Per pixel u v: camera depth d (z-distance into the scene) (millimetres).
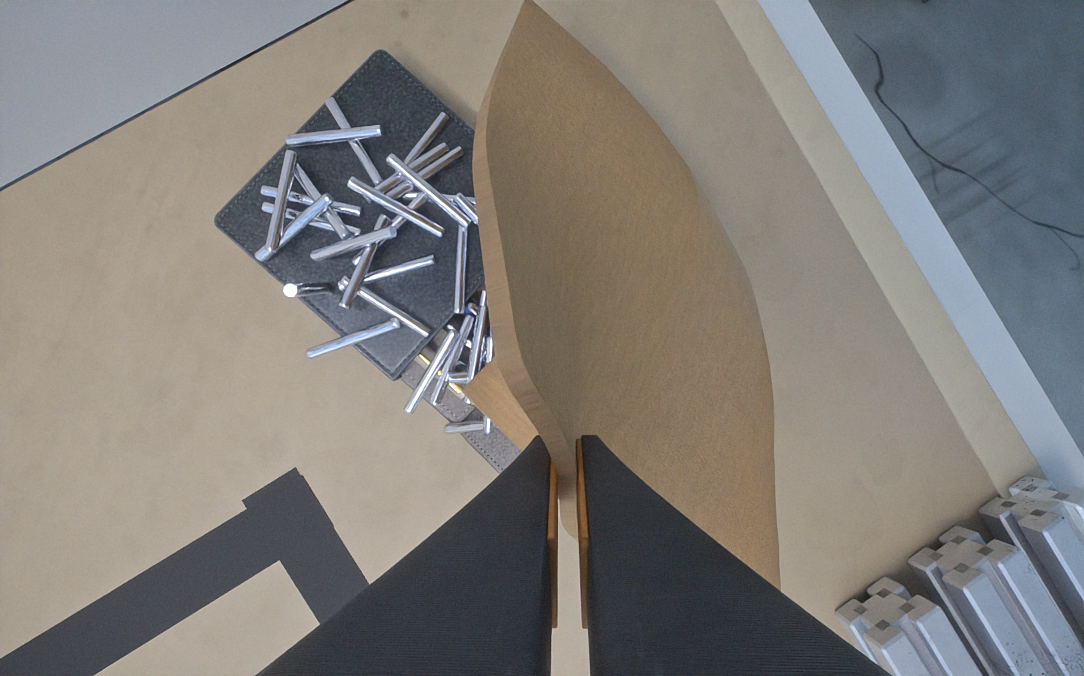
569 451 95
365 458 292
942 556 302
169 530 283
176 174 289
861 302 318
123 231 286
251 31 281
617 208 175
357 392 293
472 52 304
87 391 282
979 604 275
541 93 170
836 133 320
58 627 277
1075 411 1270
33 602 277
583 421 142
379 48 300
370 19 300
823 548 312
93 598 279
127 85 268
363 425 293
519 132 146
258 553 286
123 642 279
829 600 311
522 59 174
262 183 267
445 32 303
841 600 311
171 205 288
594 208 165
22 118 252
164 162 289
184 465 285
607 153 185
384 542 292
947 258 327
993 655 286
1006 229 1270
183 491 284
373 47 300
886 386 318
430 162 267
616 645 63
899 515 316
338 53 298
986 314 328
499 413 236
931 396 320
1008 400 327
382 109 273
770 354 313
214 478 286
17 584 276
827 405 315
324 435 291
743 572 74
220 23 265
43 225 283
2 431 278
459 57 304
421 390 271
